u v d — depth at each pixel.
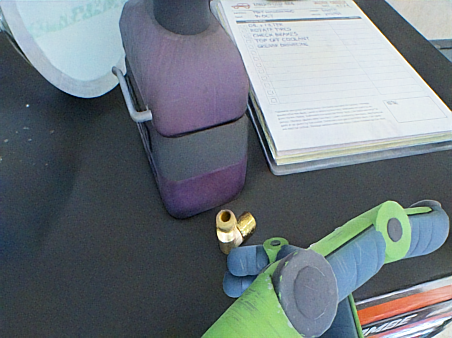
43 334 0.169
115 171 0.237
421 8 1.062
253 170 0.248
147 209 0.220
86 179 0.230
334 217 0.228
